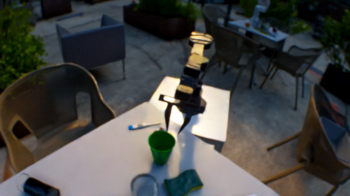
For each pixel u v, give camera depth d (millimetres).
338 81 2510
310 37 6162
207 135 965
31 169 510
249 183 569
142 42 3332
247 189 552
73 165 559
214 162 631
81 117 1737
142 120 759
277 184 1335
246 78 2631
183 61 2841
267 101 2233
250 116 1978
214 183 566
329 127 1106
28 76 834
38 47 1610
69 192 482
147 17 3586
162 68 2612
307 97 2436
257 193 540
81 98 1960
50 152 893
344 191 1219
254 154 1575
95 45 1788
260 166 1475
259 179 1374
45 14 4735
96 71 2426
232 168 615
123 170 574
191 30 3695
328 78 2642
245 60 2132
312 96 904
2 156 1213
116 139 670
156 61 2766
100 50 1858
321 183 1317
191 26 3628
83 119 1719
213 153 661
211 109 1131
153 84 2283
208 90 1286
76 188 498
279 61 2084
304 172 1422
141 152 638
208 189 548
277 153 1593
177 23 3341
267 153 1589
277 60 2107
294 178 1376
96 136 669
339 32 2273
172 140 578
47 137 965
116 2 6847
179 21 3344
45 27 4145
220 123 1043
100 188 513
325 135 747
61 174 524
